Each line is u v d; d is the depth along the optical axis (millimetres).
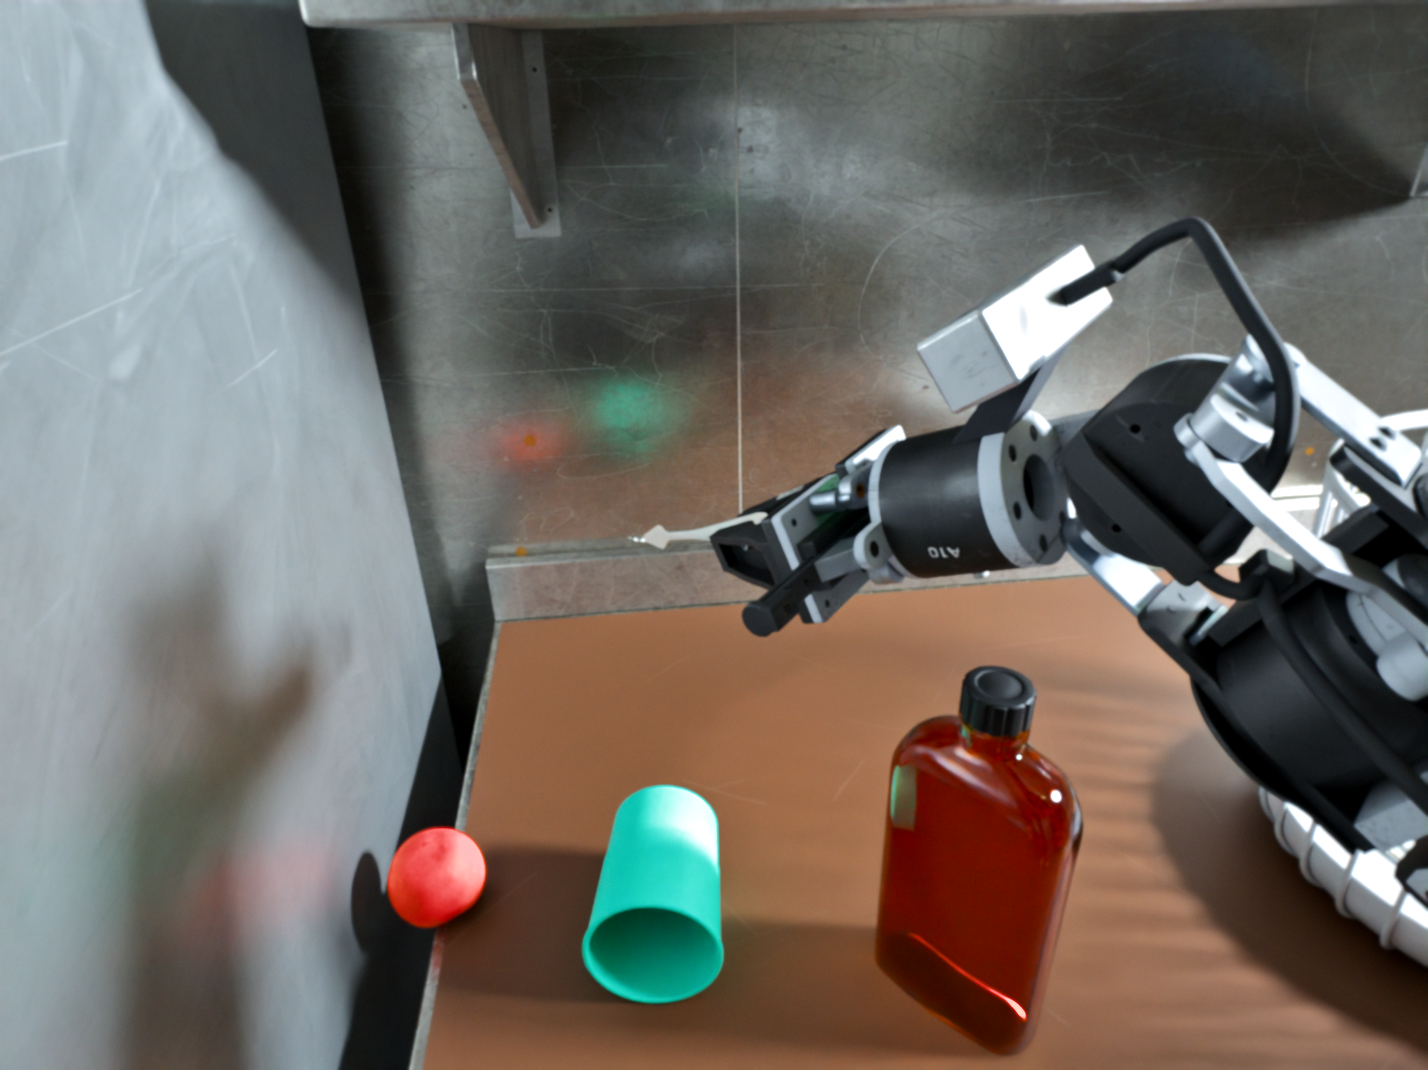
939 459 325
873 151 702
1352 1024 485
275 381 490
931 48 672
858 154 702
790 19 549
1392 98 723
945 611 840
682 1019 497
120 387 341
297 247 538
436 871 536
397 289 714
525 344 745
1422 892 260
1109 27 677
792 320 759
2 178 284
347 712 566
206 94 431
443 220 693
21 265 289
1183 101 708
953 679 752
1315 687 249
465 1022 499
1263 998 499
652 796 555
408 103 654
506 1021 499
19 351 286
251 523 446
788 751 681
